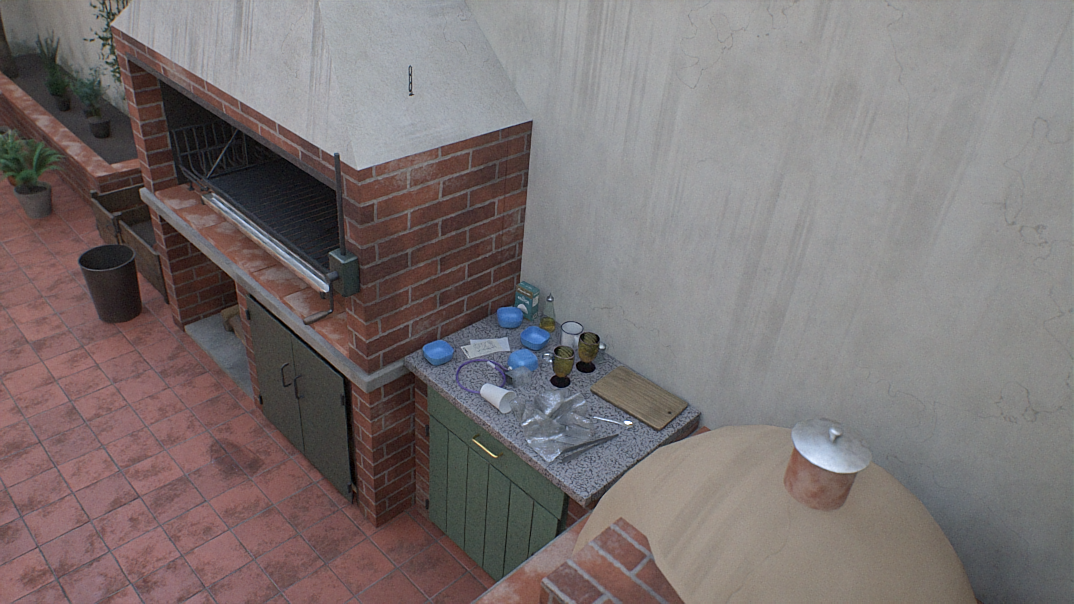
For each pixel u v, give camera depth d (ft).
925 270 6.560
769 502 5.686
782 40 6.753
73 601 9.439
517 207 9.792
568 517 8.364
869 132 6.493
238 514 10.731
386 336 9.131
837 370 7.508
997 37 5.590
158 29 10.384
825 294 7.317
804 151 6.968
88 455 11.410
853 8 6.236
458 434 9.284
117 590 9.613
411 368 9.352
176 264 13.292
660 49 7.674
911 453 7.247
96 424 11.945
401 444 10.252
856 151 6.629
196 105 12.297
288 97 8.522
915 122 6.203
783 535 5.487
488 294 10.157
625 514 6.277
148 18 10.570
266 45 8.819
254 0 9.004
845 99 6.541
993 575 7.075
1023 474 6.558
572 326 9.862
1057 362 6.061
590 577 5.568
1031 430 6.385
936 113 6.067
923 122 6.159
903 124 6.274
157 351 13.510
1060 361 6.043
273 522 10.663
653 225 8.526
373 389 9.279
